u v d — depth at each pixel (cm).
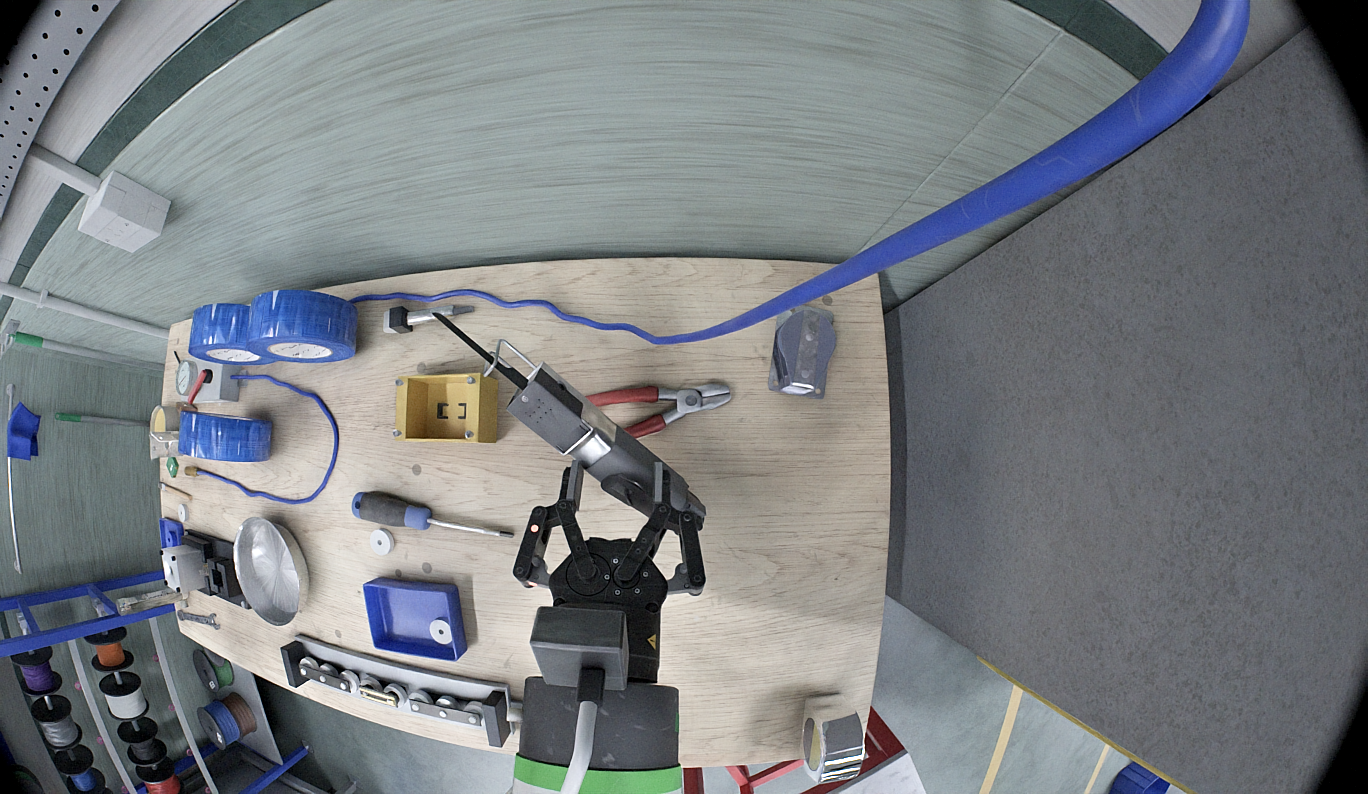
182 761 64.0
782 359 44.9
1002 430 37.3
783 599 43.5
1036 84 16.6
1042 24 11.9
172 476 43.6
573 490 33.1
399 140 25.3
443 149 27.6
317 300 35.5
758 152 30.2
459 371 45.5
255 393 45.4
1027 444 33.4
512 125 26.1
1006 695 121.1
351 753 119.7
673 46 19.8
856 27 16.8
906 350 58.0
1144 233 17.5
